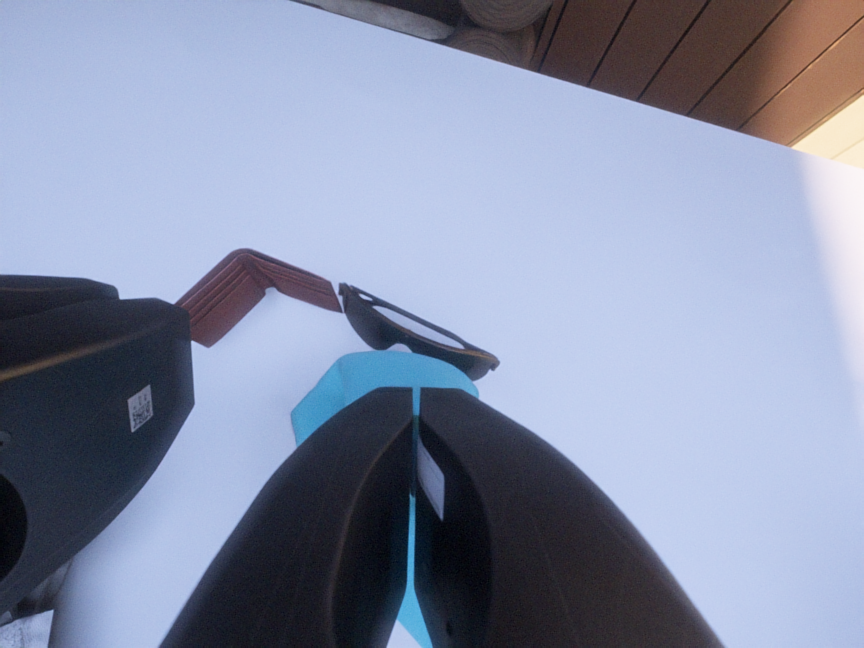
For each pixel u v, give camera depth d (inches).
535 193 13.99
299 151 13.42
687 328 12.05
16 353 2.89
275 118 14.03
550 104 16.69
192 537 7.92
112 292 5.11
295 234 11.76
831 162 17.46
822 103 26.03
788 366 11.88
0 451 2.84
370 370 7.56
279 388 9.55
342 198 12.68
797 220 15.22
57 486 3.43
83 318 3.73
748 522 9.52
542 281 12.16
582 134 16.00
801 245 14.56
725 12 23.18
